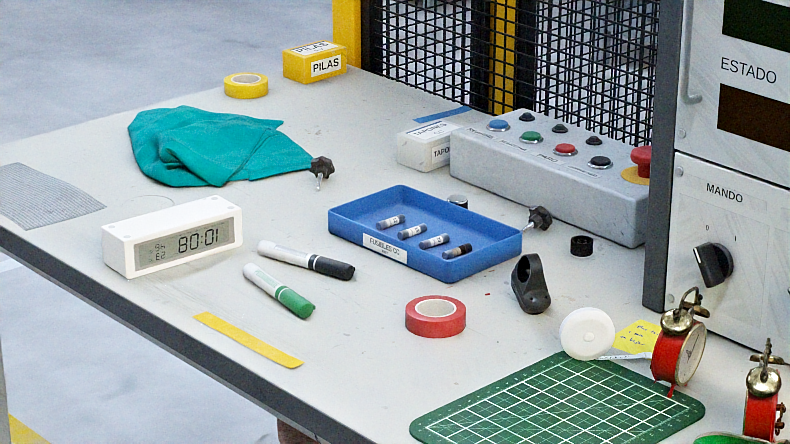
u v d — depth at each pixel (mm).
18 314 3617
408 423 1598
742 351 1729
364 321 1791
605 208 1967
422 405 1629
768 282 1687
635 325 1781
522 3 2816
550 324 1784
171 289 1861
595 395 1639
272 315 1804
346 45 2601
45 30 5470
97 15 5622
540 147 2079
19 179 2149
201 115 2312
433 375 1683
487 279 1884
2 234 2023
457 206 2001
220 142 2209
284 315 1804
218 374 1740
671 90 1713
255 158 2198
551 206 2033
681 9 1678
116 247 1882
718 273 1714
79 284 1913
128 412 3239
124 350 3468
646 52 5259
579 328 1684
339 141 2275
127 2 5760
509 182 2077
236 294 1850
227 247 1953
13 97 4880
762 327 1708
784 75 1606
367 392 1652
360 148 2252
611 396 1637
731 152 1678
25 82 5001
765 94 1629
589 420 1595
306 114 2371
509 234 1949
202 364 1759
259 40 5372
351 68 2556
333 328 1776
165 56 5224
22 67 5128
